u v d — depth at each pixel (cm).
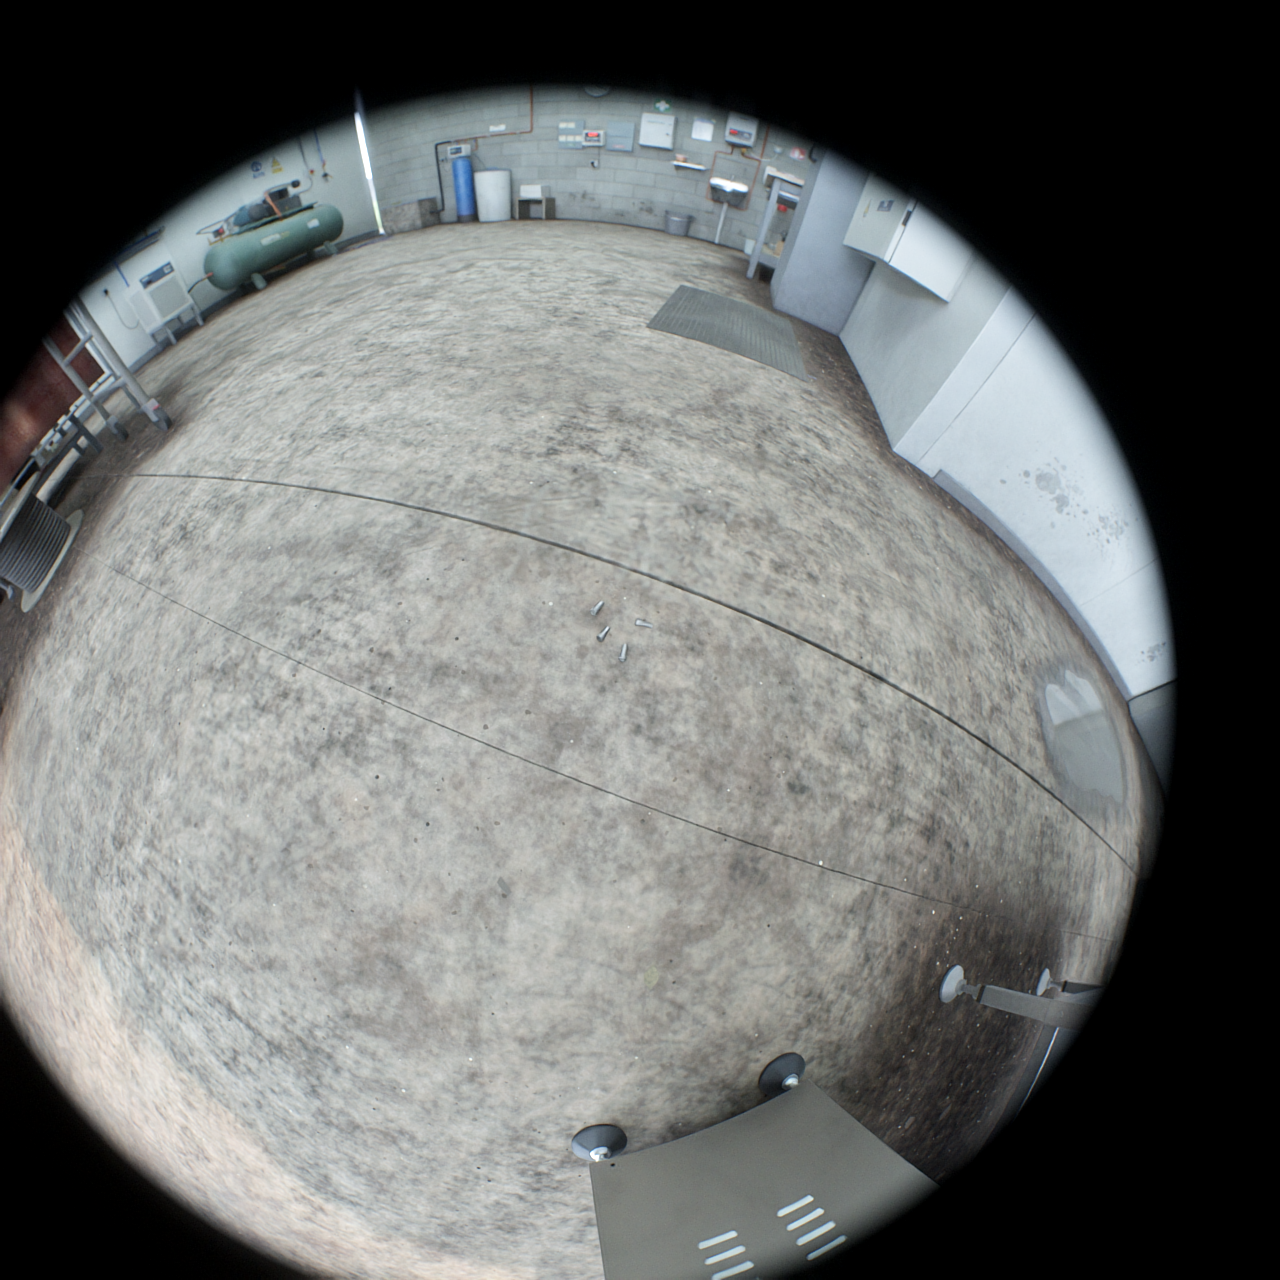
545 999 38.0
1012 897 37.3
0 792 39.1
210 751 46.3
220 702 48.6
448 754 46.9
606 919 41.1
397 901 41.3
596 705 48.9
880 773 46.1
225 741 46.8
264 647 51.4
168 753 45.9
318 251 220.5
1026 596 60.7
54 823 39.7
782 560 57.0
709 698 49.4
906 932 38.4
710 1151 23.1
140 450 79.1
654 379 74.6
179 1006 33.1
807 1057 33.6
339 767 46.1
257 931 38.9
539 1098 33.5
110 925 35.5
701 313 96.6
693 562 56.1
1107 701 51.2
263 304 140.6
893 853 42.3
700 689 49.7
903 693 51.2
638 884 42.3
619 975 39.0
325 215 154.7
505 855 43.3
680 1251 10.0
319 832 43.5
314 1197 22.4
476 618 52.7
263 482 64.9
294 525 59.1
